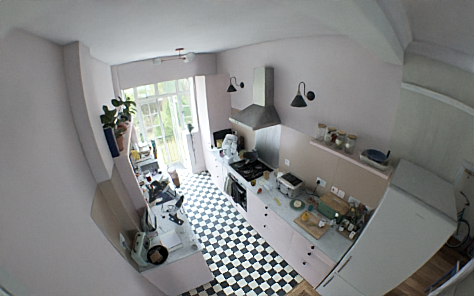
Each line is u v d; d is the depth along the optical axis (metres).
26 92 0.258
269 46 2.070
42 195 0.334
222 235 2.576
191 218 2.893
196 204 3.232
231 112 3.485
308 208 1.866
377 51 0.706
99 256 0.632
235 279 1.876
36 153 0.343
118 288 0.624
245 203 2.619
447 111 0.623
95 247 0.639
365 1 0.278
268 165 2.834
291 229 1.766
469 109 0.423
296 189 2.040
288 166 2.467
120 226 1.237
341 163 1.689
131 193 1.586
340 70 1.393
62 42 0.487
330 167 1.832
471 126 0.436
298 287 1.702
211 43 2.102
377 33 0.409
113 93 2.315
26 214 0.201
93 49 0.943
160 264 1.198
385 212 0.810
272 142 2.641
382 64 1.017
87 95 0.864
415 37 0.599
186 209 3.095
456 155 0.600
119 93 2.467
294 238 1.757
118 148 1.420
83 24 0.451
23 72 0.210
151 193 1.499
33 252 0.163
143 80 2.743
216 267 2.041
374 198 1.395
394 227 0.751
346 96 1.436
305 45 1.617
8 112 0.155
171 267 1.338
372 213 1.431
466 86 0.403
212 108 3.216
